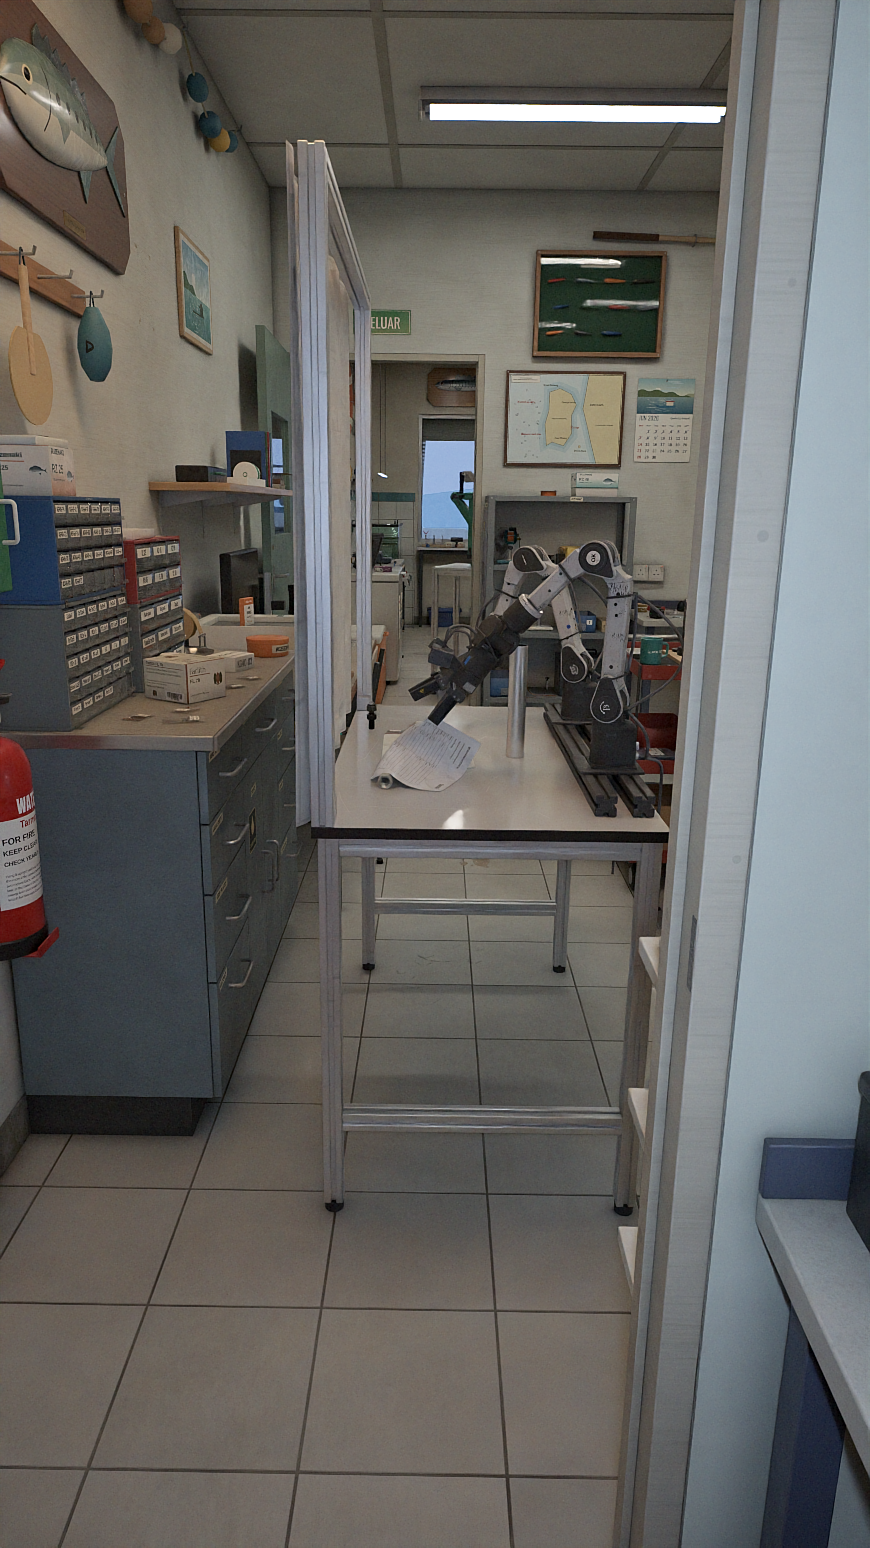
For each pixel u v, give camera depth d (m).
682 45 3.434
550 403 5.245
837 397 0.651
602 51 3.486
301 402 1.704
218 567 3.955
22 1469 1.408
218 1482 1.392
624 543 5.444
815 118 0.613
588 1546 1.312
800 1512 0.813
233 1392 1.534
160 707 2.179
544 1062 2.460
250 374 4.567
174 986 2.055
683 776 0.767
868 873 0.737
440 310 5.146
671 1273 0.836
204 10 3.223
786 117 0.613
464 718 2.616
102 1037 2.088
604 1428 1.481
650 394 5.239
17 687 1.913
